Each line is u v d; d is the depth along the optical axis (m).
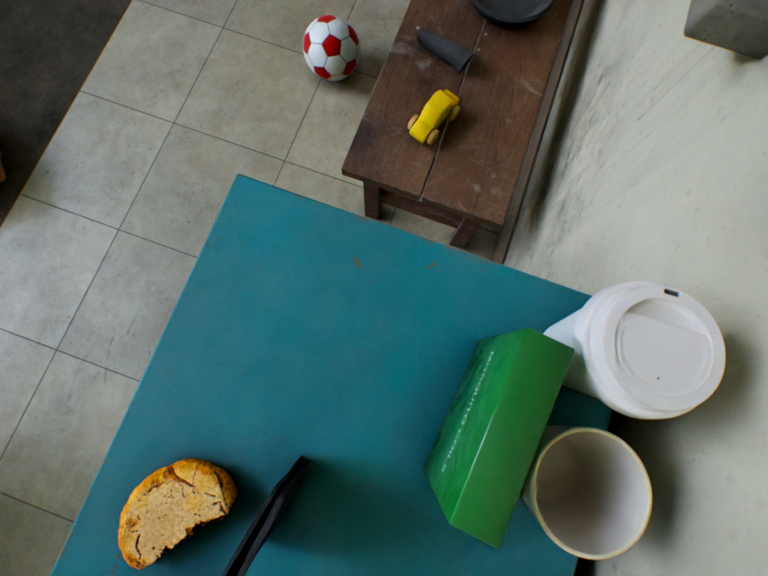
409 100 0.888
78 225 1.283
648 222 0.468
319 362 0.370
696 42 0.503
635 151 0.565
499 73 0.905
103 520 0.341
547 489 0.345
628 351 0.251
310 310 0.379
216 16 1.447
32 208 1.291
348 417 0.361
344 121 1.374
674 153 0.464
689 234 0.389
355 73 1.411
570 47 1.263
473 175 0.855
